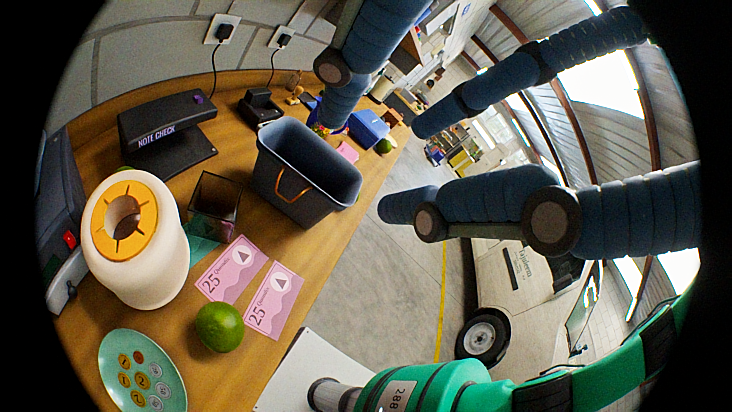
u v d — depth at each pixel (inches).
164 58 7.43
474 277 130.09
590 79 40.55
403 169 141.78
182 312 7.07
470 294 111.68
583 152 84.29
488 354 58.17
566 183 159.43
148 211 4.69
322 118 3.48
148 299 4.57
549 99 98.56
